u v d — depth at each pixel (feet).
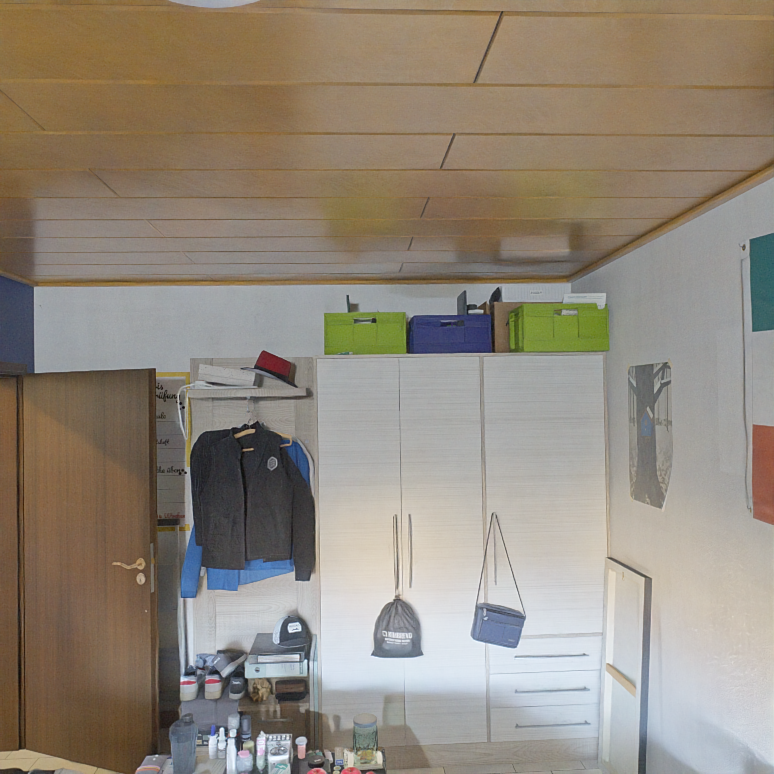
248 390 11.732
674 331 8.951
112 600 11.017
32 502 11.700
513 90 4.965
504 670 11.040
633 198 7.743
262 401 12.606
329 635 10.896
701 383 8.287
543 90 4.973
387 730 10.916
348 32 4.144
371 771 7.734
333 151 6.123
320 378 10.973
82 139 5.749
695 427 8.447
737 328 7.502
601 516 11.181
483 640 10.775
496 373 11.133
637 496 10.162
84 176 6.684
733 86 4.984
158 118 5.350
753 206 7.175
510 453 11.119
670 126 5.681
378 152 6.167
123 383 10.986
